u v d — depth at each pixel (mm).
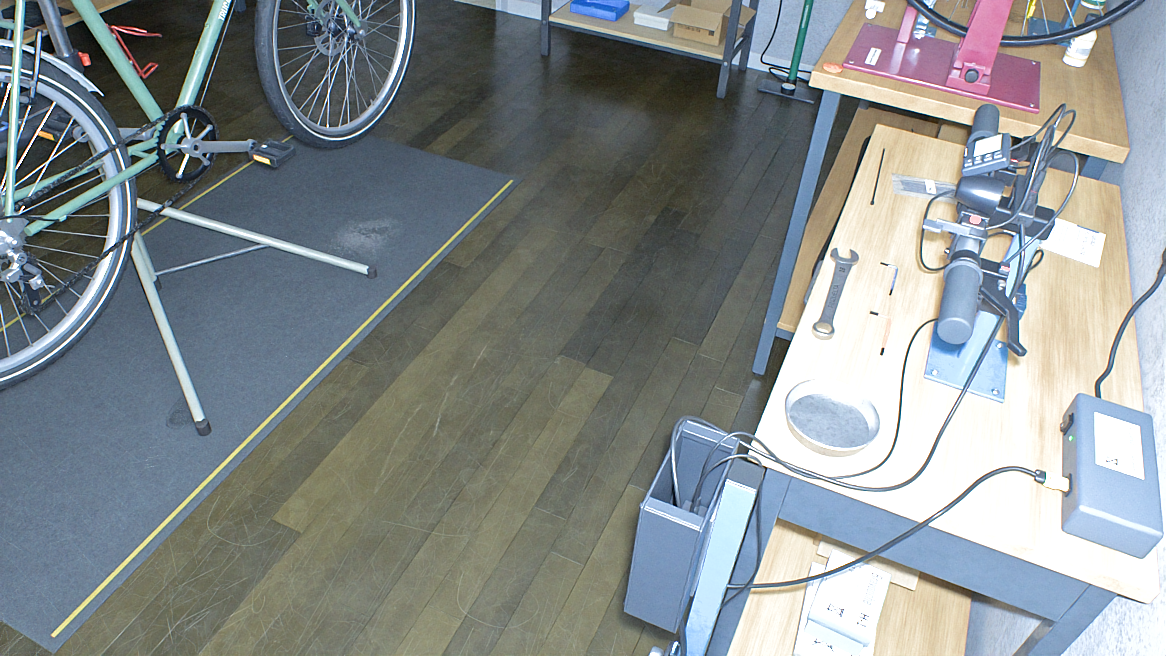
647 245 2579
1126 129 1490
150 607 1582
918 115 3383
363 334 2198
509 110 3210
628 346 2224
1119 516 816
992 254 1242
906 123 2879
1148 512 821
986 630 1358
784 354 2233
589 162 2942
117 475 1808
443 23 3839
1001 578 916
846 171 2599
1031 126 1480
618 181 2855
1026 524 865
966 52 1543
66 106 1489
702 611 973
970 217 841
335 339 2178
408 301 2316
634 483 1879
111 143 1596
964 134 2538
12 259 1409
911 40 1721
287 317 2233
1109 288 1194
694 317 2330
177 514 1742
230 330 2182
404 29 2400
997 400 1000
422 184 2769
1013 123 1490
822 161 1720
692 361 2193
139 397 1985
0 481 1775
